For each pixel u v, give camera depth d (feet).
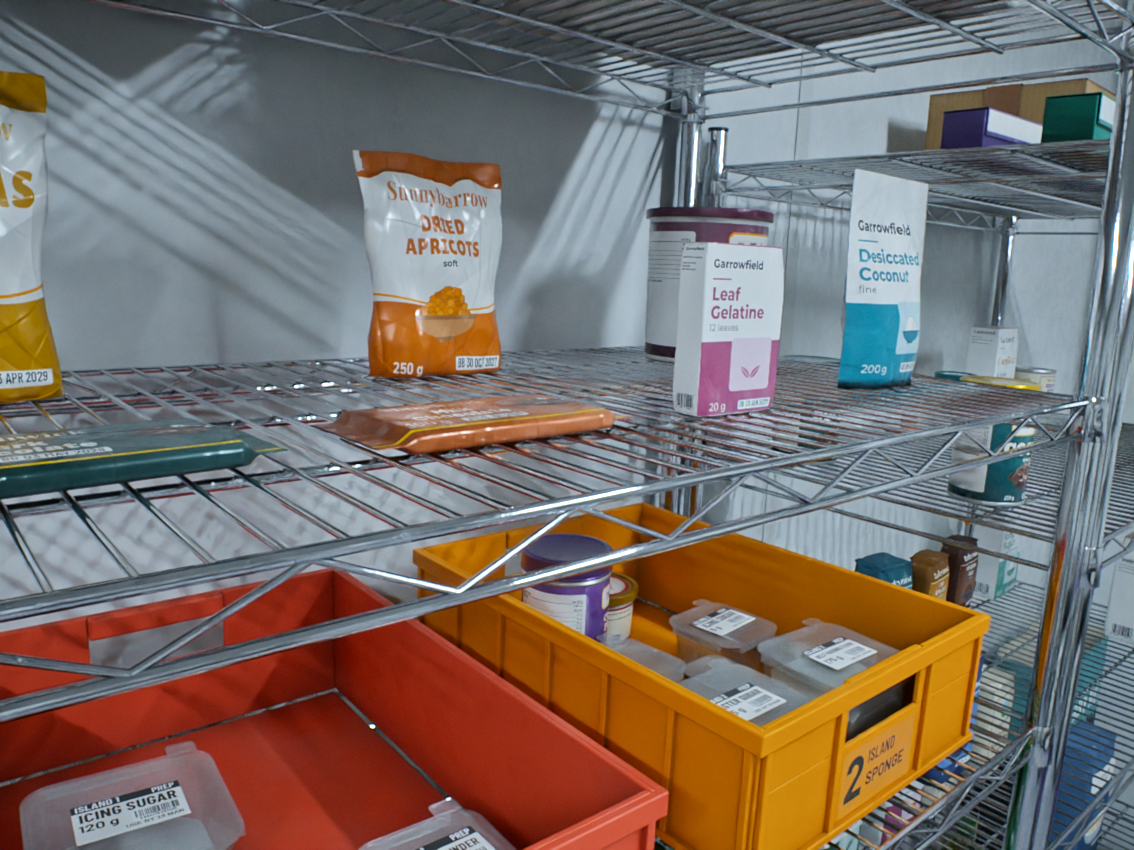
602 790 1.567
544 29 2.501
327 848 1.827
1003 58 5.076
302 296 2.529
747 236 2.664
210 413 2.412
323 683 2.490
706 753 1.792
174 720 2.226
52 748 2.044
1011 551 5.123
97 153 2.118
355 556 2.792
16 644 1.958
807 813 1.851
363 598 2.305
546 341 3.159
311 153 2.473
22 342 1.582
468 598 1.022
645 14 2.311
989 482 2.915
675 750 1.862
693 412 1.746
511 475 3.158
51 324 2.117
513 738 1.787
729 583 2.964
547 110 2.986
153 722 2.192
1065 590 2.389
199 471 1.130
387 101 2.597
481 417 1.422
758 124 3.721
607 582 2.557
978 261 5.284
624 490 1.169
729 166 3.387
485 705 1.862
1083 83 3.652
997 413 1.989
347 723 2.332
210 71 2.256
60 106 2.048
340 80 2.490
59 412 2.070
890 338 2.299
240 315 2.420
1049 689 2.446
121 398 1.823
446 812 1.969
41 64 2.007
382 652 2.243
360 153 2.049
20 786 1.978
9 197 1.542
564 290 3.173
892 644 2.502
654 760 1.917
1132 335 2.356
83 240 2.131
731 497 4.043
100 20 2.070
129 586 0.769
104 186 2.141
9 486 0.972
